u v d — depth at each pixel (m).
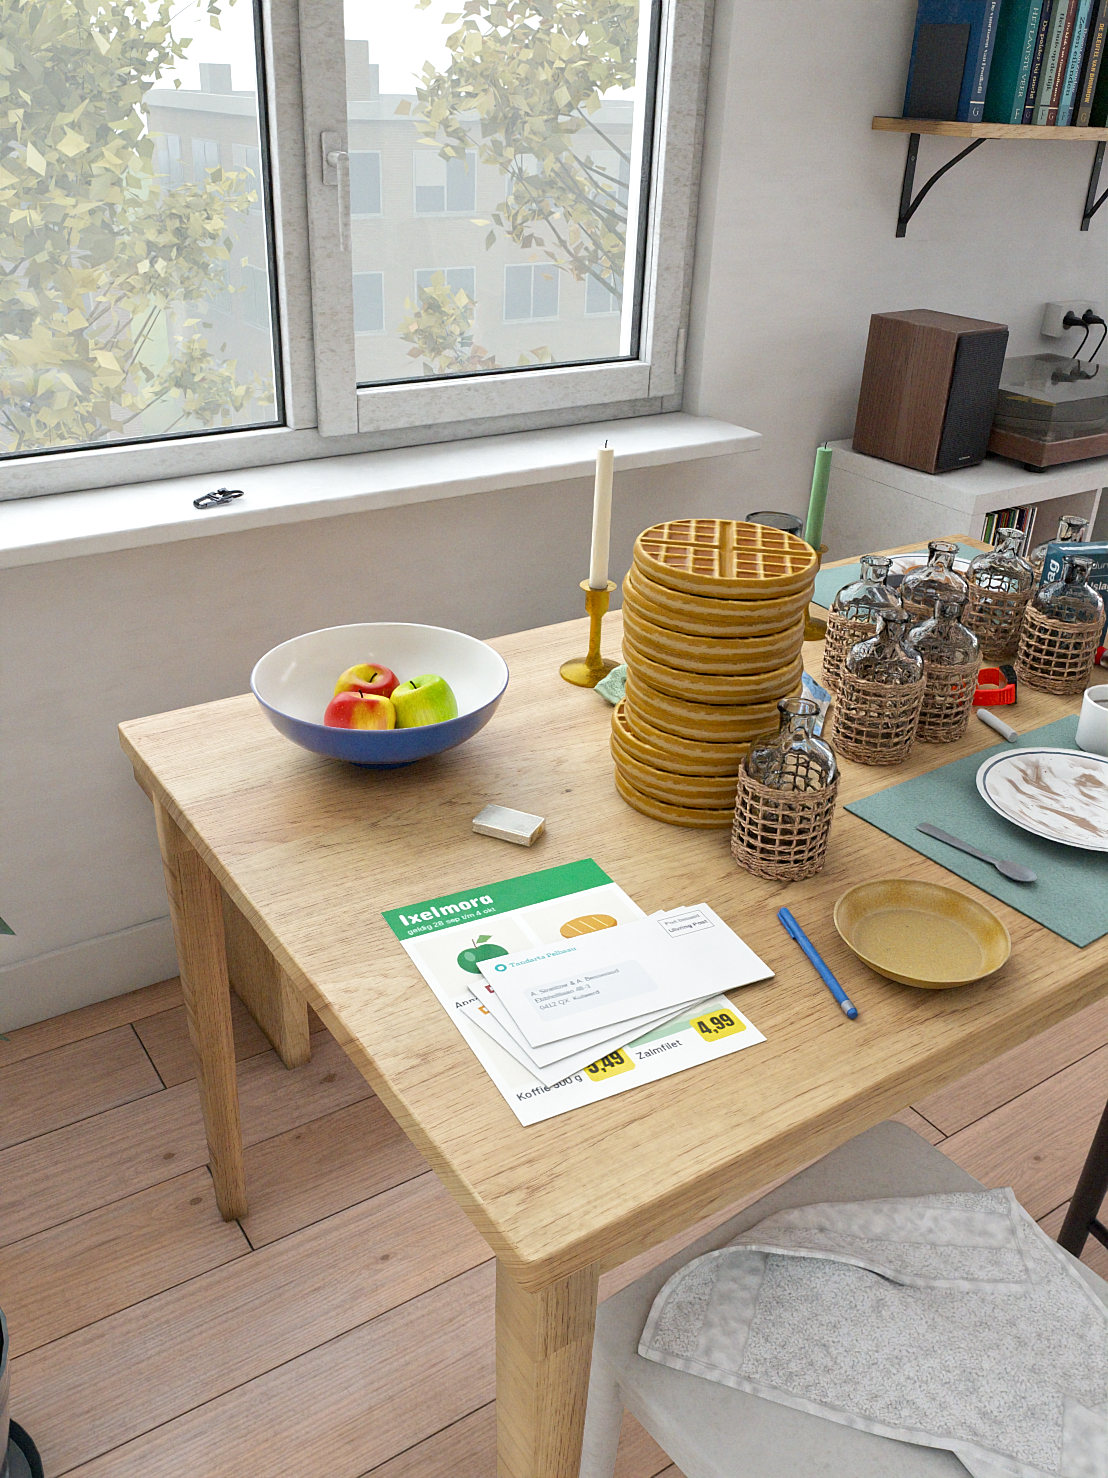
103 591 1.837
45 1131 1.851
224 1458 1.425
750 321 2.303
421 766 1.334
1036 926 1.118
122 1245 1.678
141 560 1.850
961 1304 1.106
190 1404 1.481
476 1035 0.965
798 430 2.484
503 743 1.386
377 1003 0.996
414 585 2.134
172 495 1.801
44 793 1.915
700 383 2.298
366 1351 1.553
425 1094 0.909
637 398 2.262
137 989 2.143
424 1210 1.751
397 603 2.130
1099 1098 1.991
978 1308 1.103
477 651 1.403
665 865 1.184
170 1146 1.836
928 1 2.153
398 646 1.443
